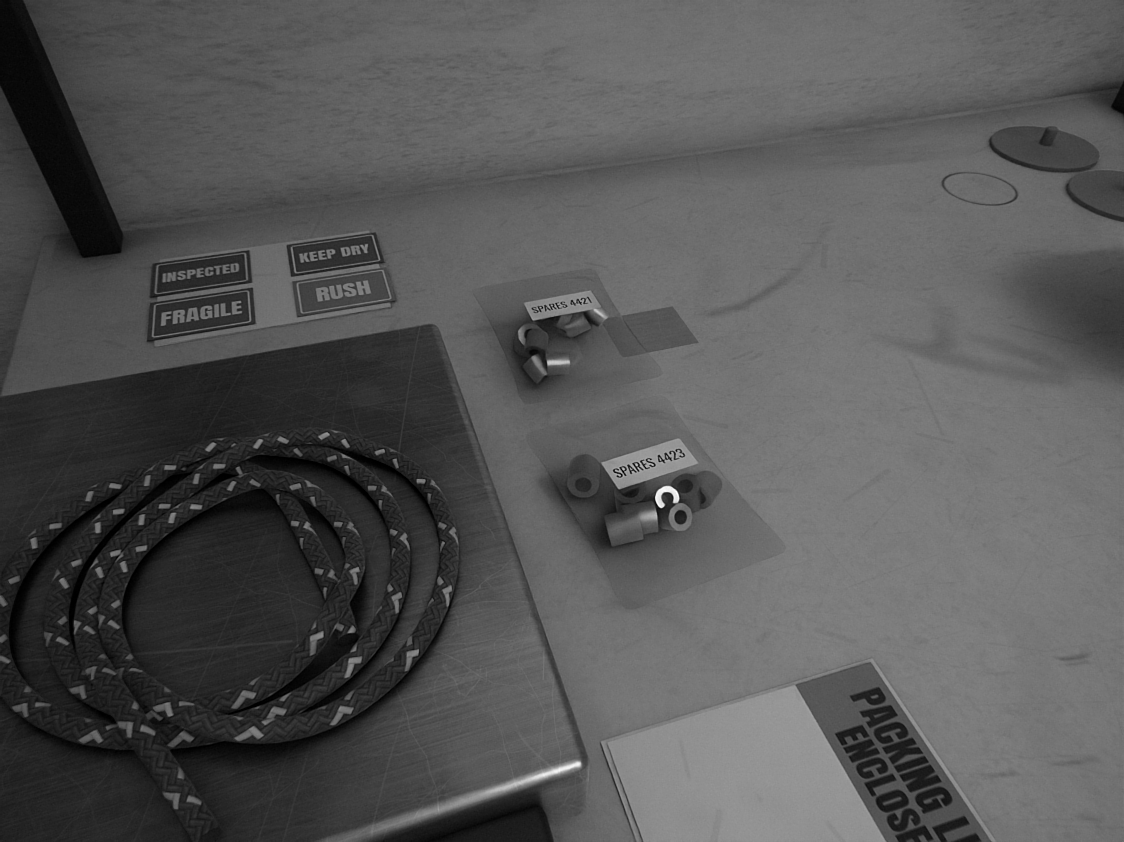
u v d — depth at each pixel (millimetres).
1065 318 621
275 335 597
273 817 290
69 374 562
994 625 422
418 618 349
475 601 356
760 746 371
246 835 285
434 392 458
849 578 443
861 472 501
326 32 666
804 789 358
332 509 381
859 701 388
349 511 393
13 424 435
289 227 710
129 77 645
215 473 396
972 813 352
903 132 864
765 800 354
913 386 561
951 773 366
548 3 704
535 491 487
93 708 319
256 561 371
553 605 428
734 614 425
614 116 792
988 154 826
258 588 360
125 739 302
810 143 843
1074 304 634
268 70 671
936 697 393
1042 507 482
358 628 346
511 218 726
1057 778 366
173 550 375
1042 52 900
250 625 346
